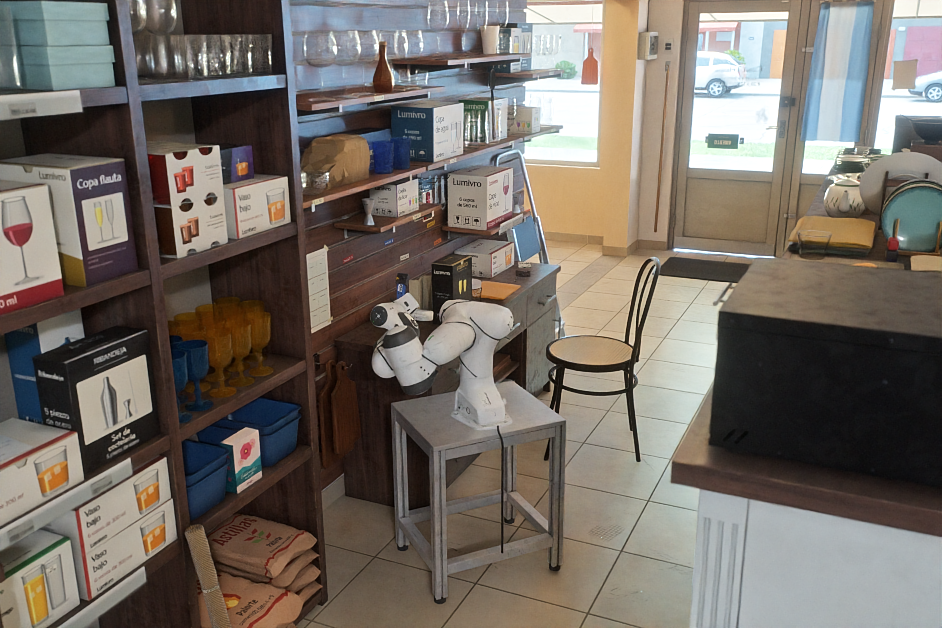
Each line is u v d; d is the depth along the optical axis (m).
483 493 3.423
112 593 2.122
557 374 4.191
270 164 2.581
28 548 1.975
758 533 1.442
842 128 6.858
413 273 4.010
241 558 2.767
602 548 3.313
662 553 3.280
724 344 1.379
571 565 3.210
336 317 3.474
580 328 5.715
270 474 2.645
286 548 2.811
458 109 3.686
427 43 3.870
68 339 2.171
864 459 1.338
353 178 3.085
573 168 7.802
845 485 1.345
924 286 1.485
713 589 1.504
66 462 1.964
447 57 3.773
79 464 1.997
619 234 7.442
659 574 3.156
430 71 3.714
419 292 3.729
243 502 2.537
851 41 6.698
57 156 2.054
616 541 3.357
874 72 6.692
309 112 2.912
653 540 3.363
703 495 1.460
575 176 7.815
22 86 1.861
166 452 2.251
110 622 2.538
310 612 2.967
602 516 3.527
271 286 2.706
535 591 3.065
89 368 2.004
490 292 4.042
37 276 1.840
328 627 2.893
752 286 1.494
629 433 4.240
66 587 2.022
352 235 3.456
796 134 7.067
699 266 7.133
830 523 1.388
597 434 4.232
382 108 3.623
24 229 1.800
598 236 7.875
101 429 2.058
